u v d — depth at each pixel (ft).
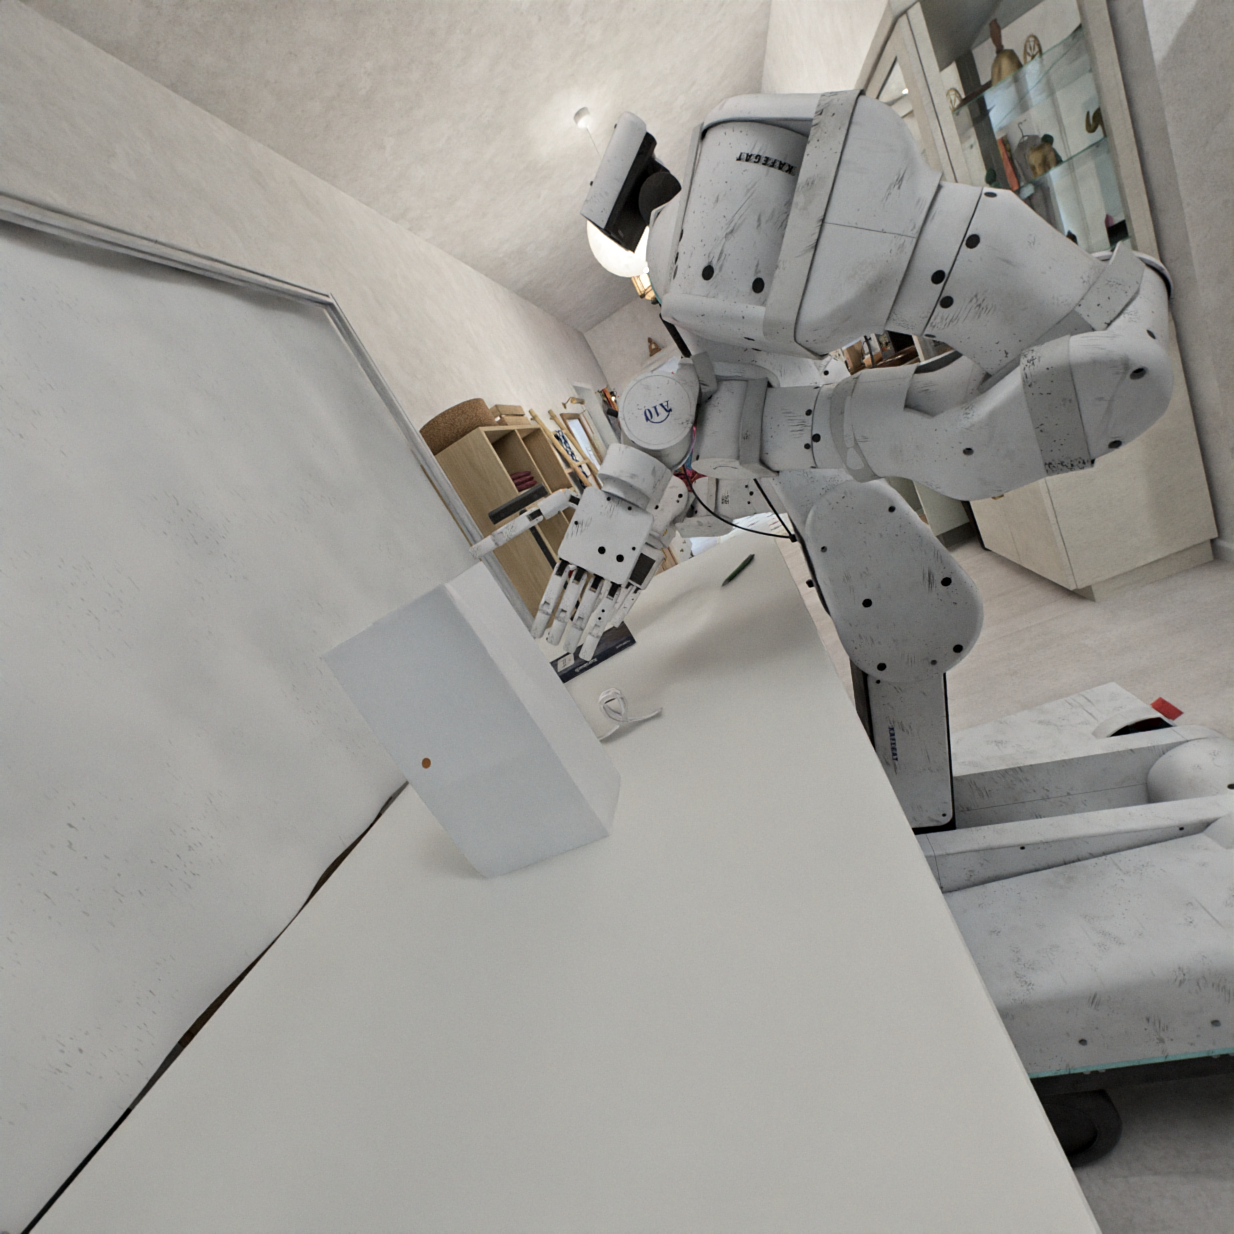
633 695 2.681
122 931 1.936
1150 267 1.216
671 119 12.120
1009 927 2.298
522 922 1.564
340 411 4.271
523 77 8.727
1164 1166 2.354
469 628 1.524
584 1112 0.995
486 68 8.181
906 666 2.154
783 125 1.191
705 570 4.228
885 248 1.149
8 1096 1.548
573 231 14.654
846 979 0.969
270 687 2.796
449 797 1.739
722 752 1.825
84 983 1.800
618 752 2.213
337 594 3.443
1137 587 5.775
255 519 3.080
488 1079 1.159
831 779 1.443
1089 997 2.025
